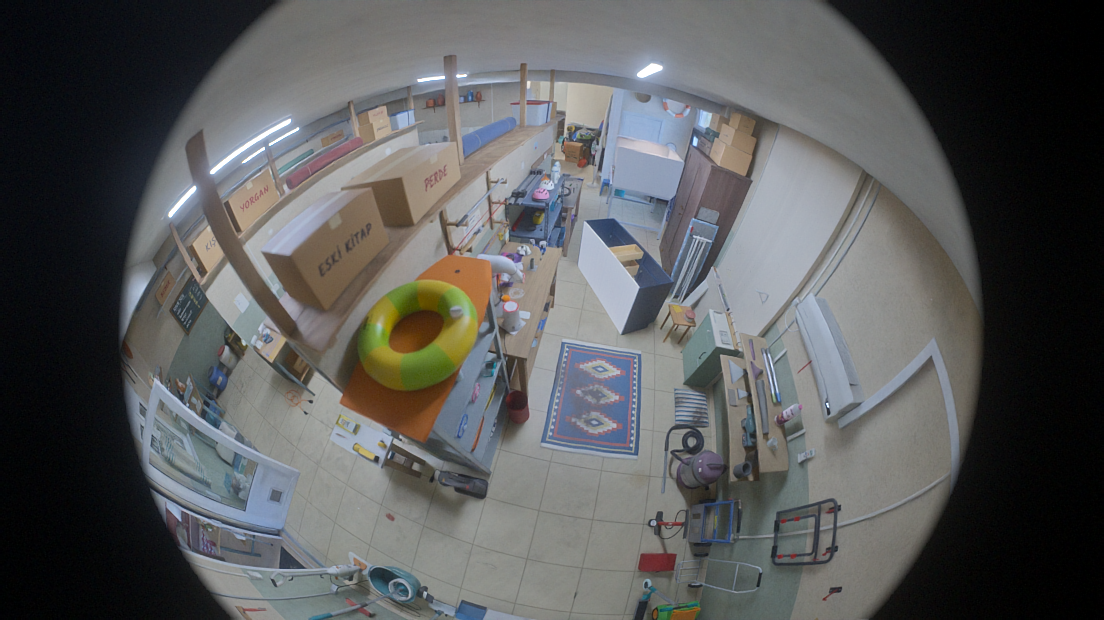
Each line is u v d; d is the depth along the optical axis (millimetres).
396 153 1102
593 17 357
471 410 1659
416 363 857
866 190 640
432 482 2060
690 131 4156
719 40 277
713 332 2305
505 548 1769
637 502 2057
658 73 1377
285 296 748
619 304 3080
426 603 1304
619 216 5089
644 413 2617
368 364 848
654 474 2221
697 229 2833
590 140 7495
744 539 1292
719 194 2430
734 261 2519
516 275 1844
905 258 428
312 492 1723
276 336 1909
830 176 929
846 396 779
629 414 2603
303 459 1920
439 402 926
